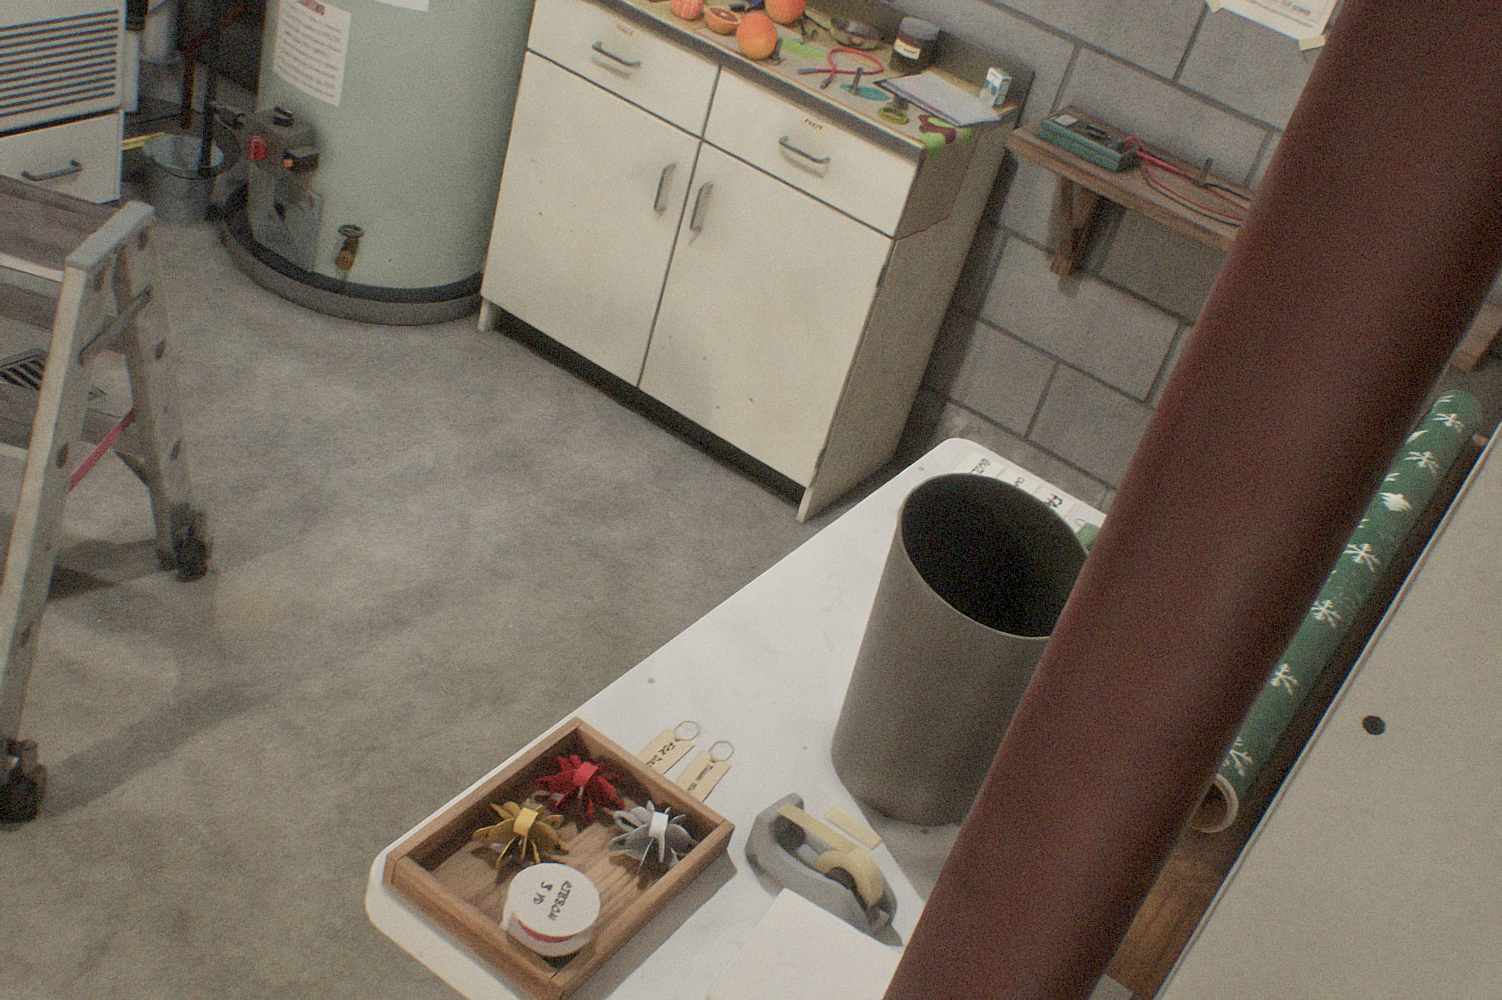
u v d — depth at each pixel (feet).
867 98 10.195
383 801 8.387
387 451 10.830
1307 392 1.933
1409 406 1.957
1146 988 3.626
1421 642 1.928
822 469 11.176
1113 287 10.996
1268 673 2.204
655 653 6.021
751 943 4.640
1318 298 1.884
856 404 11.089
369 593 9.648
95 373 10.692
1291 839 2.113
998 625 5.831
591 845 5.160
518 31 11.506
